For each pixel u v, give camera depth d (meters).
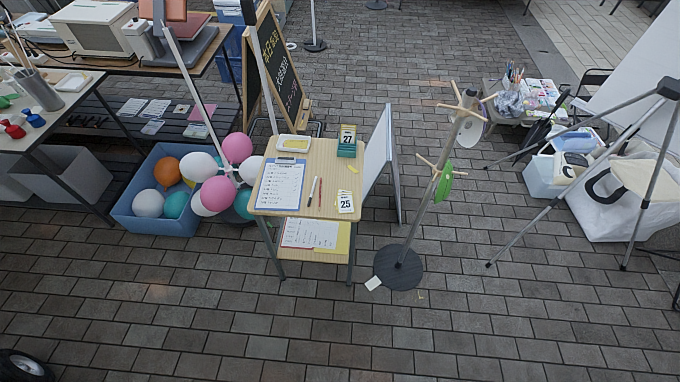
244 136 1.659
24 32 1.693
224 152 1.620
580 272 1.635
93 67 1.579
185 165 1.519
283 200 1.032
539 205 1.908
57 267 1.626
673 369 1.356
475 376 1.333
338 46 3.139
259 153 2.169
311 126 2.356
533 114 2.100
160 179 1.861
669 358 1.384
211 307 1.504
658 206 1.431
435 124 2.385
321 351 1.388
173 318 1.471
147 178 1.877
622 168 1.608
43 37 1.707
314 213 1.005
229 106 2.310
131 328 1.441
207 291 1.554
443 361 1.368
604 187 1.673
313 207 1.020
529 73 2.854
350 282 1.530
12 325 1.445
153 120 2.181
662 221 1.528
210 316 1.478
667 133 1.153
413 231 1.301
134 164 1.932
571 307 1.521
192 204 1.576
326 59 2.977
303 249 1.379
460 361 1.368
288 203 1.025
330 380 1.319
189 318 1.471
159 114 2.240
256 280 1.592
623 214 1.573
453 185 2.003
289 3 3.601
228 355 1.376
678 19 1.043
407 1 3.874
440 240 1.751
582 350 1.400
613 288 1.583
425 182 2.016
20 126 1.289
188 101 2.344
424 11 3.692
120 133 2.111
